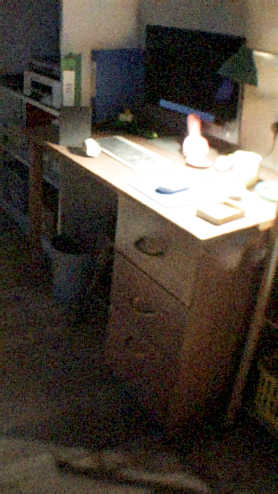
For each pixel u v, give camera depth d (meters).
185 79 1.887
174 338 1.372
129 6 2.317
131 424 1.546
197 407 1.460
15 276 2.529
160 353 1.441
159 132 2.170
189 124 1.823
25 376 1.819
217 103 1.744
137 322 1.554
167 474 1.320
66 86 2.003
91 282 2.066
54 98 2.418
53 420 1.591
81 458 1.418
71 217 2.497
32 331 2.092
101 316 2.176
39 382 1.784
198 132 1.812
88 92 2.356
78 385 1.758
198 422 1.491
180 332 1.344
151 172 1.693
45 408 1.650
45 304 2.285
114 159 1.832
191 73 1.851
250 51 1.340
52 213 2.582
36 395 1.716
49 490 1.302
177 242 1.337
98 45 2.313
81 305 2.266
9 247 2.826
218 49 1.702
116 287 1.662
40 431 1.544
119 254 1.628
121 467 1.368
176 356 1.365
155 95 2.069
